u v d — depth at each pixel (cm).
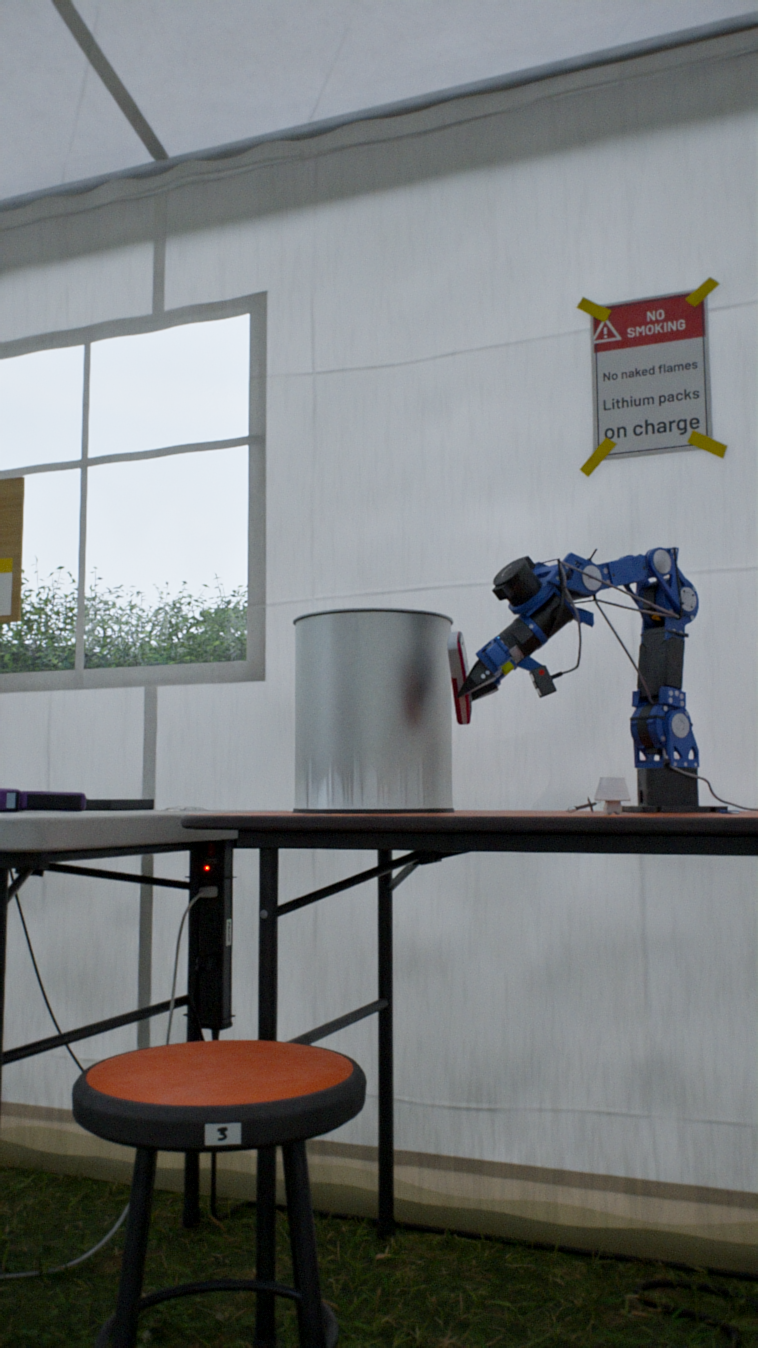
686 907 190.0
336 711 166.5
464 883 204.9
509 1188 196.1
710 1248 182.8
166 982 226.0
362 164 228.0
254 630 226.5
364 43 220.0
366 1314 160.6
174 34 222.7
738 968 186.0
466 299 216.2
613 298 205.8
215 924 201.9
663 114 205.4
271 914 157.2
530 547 206.9
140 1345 151.8
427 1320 158.5
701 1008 187.5
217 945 201.4
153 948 228.0
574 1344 155.8
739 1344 154.6
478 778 206.0
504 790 204.0
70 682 242.3
